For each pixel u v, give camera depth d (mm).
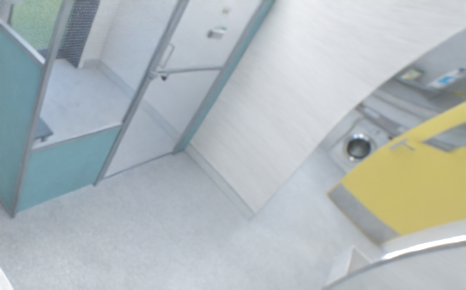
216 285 2278
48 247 2114
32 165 1855
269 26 2095
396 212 3131
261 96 2380
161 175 2872
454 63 3707
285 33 2018
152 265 2245
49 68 1350
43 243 2122
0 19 1559
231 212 2843
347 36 1735
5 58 1611
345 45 1755
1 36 1578
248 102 2497
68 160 2050
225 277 2348
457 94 3635
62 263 2068
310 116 2088
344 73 1804
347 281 2155
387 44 1630
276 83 2230
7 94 1706
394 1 1585
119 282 2091
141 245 2330
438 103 3836
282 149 2375
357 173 3334
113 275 2113
